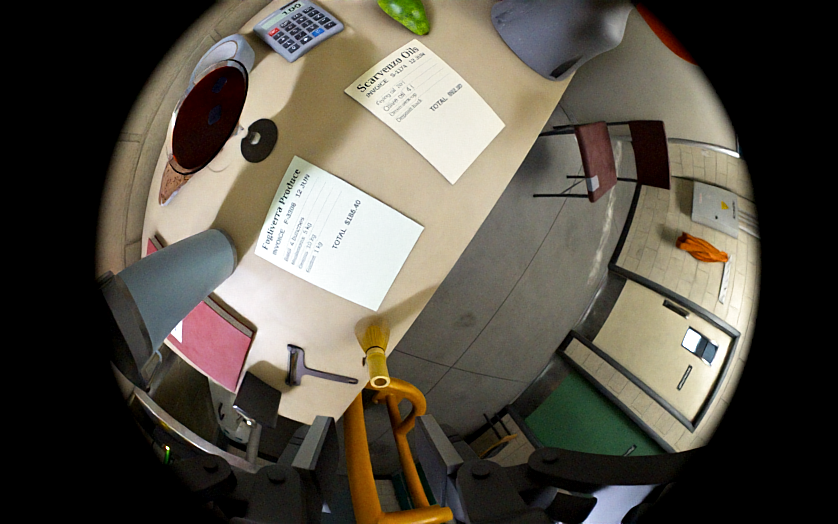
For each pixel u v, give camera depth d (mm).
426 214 295
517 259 1344
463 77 238
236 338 229
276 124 186
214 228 181
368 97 212
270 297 255
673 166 1096
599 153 723
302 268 257
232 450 933
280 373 295
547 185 1244
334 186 240
